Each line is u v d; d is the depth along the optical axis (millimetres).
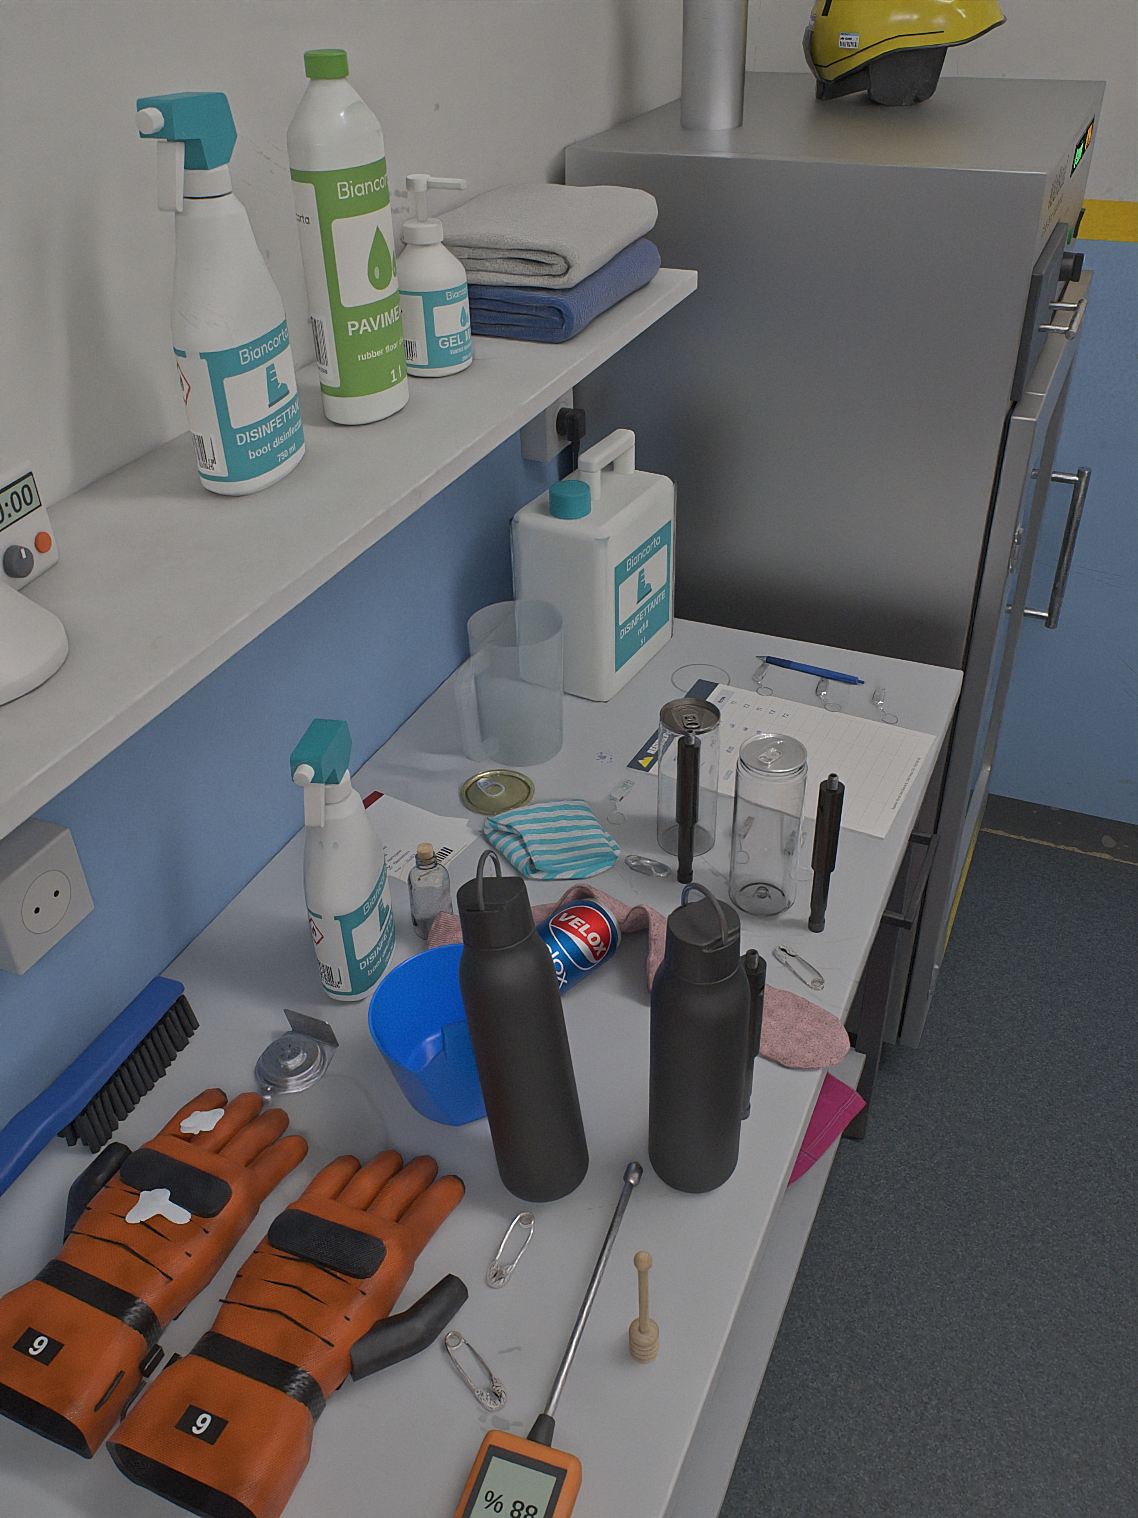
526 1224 954
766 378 1589
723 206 1498
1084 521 2290
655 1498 797
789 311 1533
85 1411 804
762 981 943
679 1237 948
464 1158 1011
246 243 881
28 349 899
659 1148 960
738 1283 916
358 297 1004
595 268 1232
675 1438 827
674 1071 899
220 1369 819
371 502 934
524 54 1460
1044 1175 2016
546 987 898
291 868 1312
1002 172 1361
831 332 1526
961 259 1424
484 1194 983
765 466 1653
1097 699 2464
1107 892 2559
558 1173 946
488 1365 871
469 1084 1009
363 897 1098
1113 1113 2112
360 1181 951
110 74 914
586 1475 810
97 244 937
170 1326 901
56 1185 1001
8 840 970
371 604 1407
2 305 871
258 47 1050
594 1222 960
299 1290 862
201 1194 924
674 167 1496
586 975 1146
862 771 1418
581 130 1639
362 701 1434
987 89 1826
